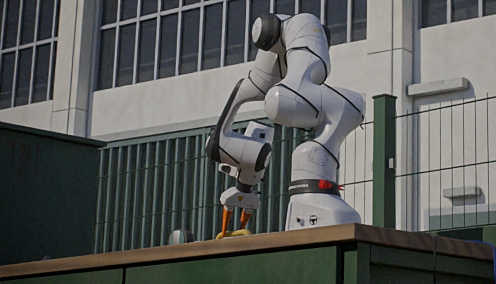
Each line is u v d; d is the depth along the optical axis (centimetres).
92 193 443.8
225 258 279.1
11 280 349.9
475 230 306.6
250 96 333.6
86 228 439.5
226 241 277.8
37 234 425.2
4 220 417.2
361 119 297.3
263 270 268.4
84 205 440.6
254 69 332.8
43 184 430.2
